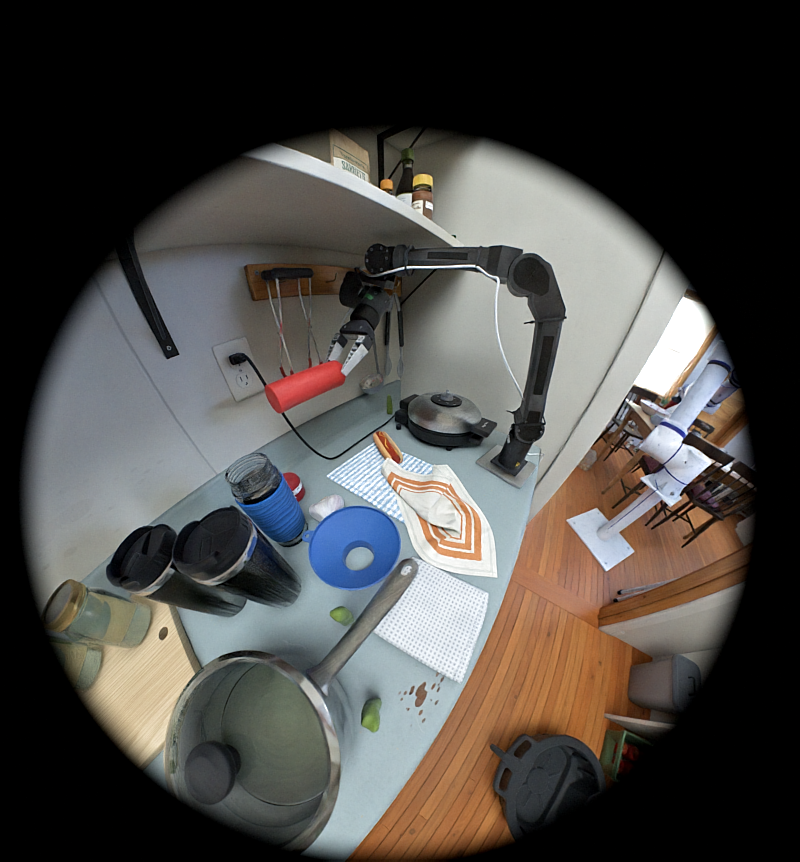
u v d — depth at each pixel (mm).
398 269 267
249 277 227
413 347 625
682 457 598
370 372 603
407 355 659
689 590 413
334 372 350
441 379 645
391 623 250
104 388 157
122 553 142
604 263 211
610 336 288
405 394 779
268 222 156
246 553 166
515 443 413
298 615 266
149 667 172
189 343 225
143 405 210
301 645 238
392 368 678
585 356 349
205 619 248
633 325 240
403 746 158
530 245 269
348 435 601
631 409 1338
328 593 291
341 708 158
